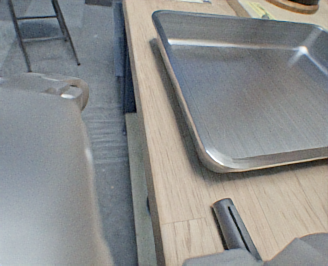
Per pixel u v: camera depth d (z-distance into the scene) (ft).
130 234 3.018
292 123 0.671
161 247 0.417
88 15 6.548
